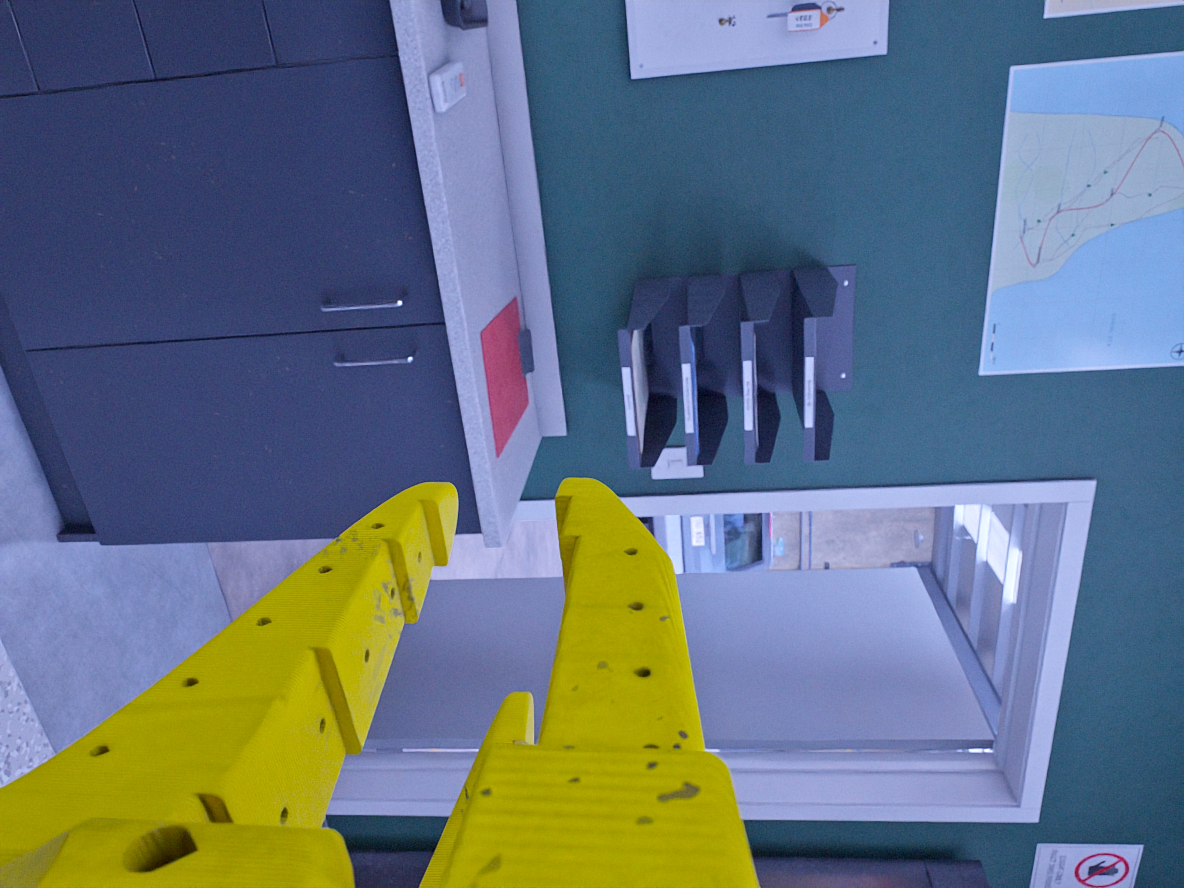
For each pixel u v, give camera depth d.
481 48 1.528
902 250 1.688
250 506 1.564
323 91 1.242
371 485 1.520
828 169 1.637
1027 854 2.338
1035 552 2.058
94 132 1.300
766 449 1.597
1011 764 2.292
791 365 1.808
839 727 2.512
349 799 2.506
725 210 1.688
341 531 1.568
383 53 1.215
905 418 1.836
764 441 1.629
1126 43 1.500
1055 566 1.953
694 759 0.061
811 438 1.520
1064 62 1.520
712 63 1.564
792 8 1.487
